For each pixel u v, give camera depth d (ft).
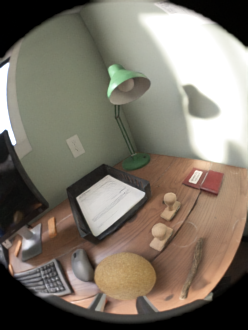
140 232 0.748
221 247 0.308
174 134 1.606
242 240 0.781
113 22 0.593
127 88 0.824
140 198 1.095
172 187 1.083
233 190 0.625
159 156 1.825
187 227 0.619
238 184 0.628
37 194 0.822
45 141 1.358
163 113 1.539
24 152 1.105
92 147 1.930
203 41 0.309
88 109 1.741
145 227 0.778
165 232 0.496
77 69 1.357
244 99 0.444
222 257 0.232
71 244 0.741
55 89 1.241
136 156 1.874
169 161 1.565
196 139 1.331
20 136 1.009
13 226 0.502
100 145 2.027
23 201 0.684
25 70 0.614
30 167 1.222
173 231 0.645
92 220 0.994
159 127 1.768
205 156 1.332
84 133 1.787
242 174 0.671
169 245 0.552
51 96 1.237
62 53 0.977
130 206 1.034
